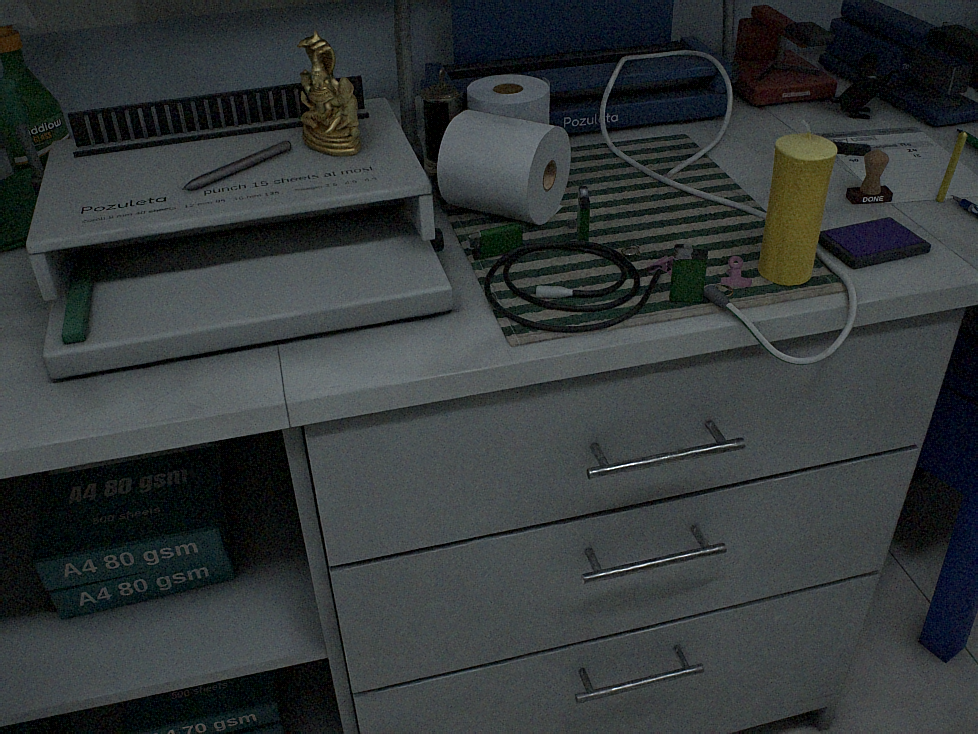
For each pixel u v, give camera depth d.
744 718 1.374
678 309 0.938
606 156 1.233
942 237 1.046
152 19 1.282
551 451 0.970
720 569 1.154
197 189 0.936
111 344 0.860
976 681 1.556
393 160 0.978
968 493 1.460
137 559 1.113
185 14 1.289
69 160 1.005
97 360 0.864
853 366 1.011
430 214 0.950
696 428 1.004
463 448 0.938
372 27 1.362
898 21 1.344
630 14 1.333
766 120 1.324
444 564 1.027
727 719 1.363
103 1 1.253
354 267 0.955
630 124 1.297
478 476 0.965
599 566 1.048
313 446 0.891
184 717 1.331
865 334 0.988
